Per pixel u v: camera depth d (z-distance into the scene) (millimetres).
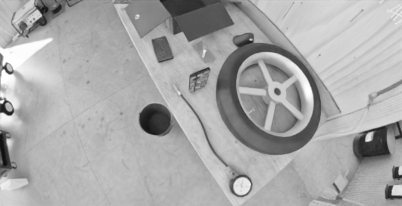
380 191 918
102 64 1669
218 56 805
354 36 464
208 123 683
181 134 1528
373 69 441
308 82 704
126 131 1465
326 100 736
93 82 1583
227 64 675
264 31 899
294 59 731
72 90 1515
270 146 573
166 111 1464
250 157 653
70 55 1656
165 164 1413
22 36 1658
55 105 1423
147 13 720
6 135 1054
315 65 731
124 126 1478
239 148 662
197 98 714
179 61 767
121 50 1760
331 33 560
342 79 616
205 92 729
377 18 328
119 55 1734
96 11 1950
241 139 601
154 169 1384
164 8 704
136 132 1476
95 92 1549
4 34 1367
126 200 1242
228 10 943
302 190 1454
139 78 1668
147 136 1479
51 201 1053
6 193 849
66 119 1399
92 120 1446
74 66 1614
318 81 734
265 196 1405
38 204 983
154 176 1361
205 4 919
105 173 1297
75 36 1761
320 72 722
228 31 875
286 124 726
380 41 361
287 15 722
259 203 1375
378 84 441
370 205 906
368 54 438
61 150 1280
